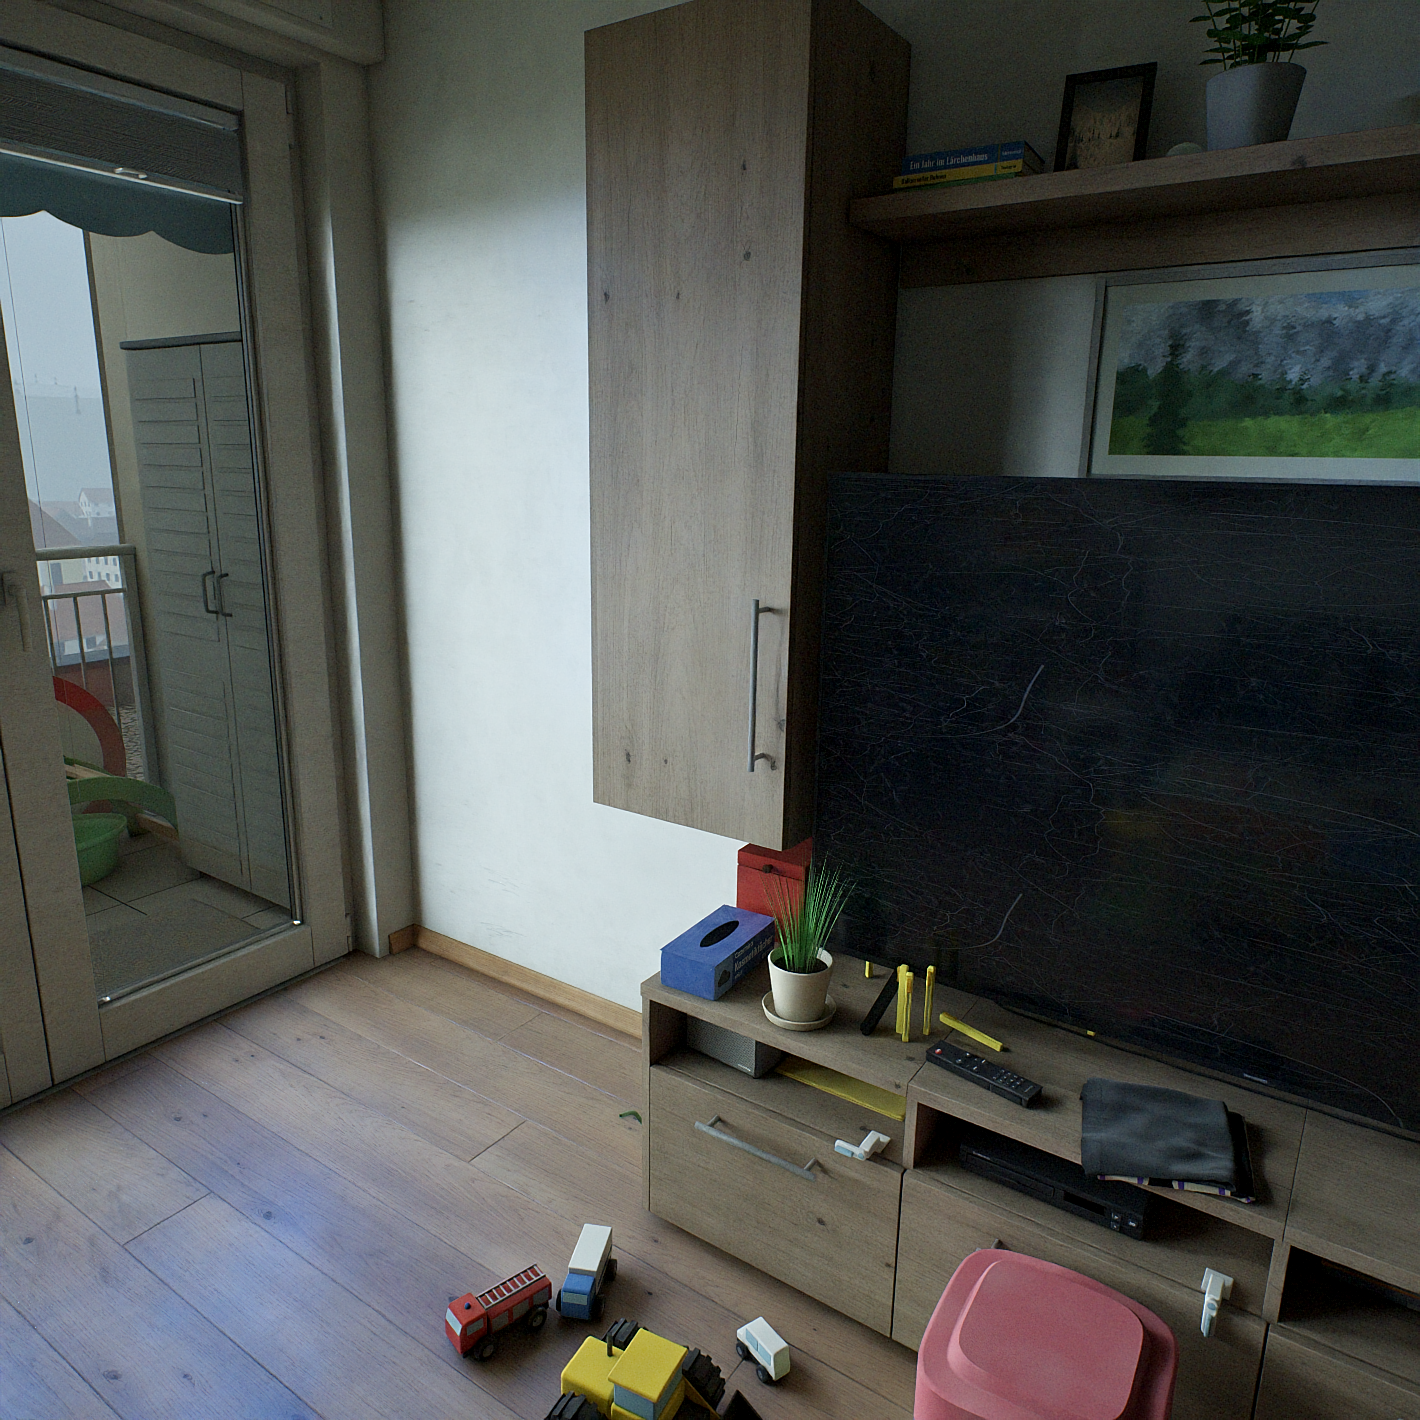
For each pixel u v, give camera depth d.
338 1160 2.101
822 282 1.628
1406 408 1.453
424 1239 1.894
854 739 1.719
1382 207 1.425
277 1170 2.069
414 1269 1.825
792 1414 1.560
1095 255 1.642
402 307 2.579
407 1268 1.827
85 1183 2.024
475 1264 1.838
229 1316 1.720
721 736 1.828
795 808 1.815
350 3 2.359
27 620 2.084
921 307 1.834
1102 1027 1.568
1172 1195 1.347
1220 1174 1.313
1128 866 1.500
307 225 2.531
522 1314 1.693
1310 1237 1.258
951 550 1.563
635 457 1.822
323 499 2.686
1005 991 1.648
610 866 2.530
